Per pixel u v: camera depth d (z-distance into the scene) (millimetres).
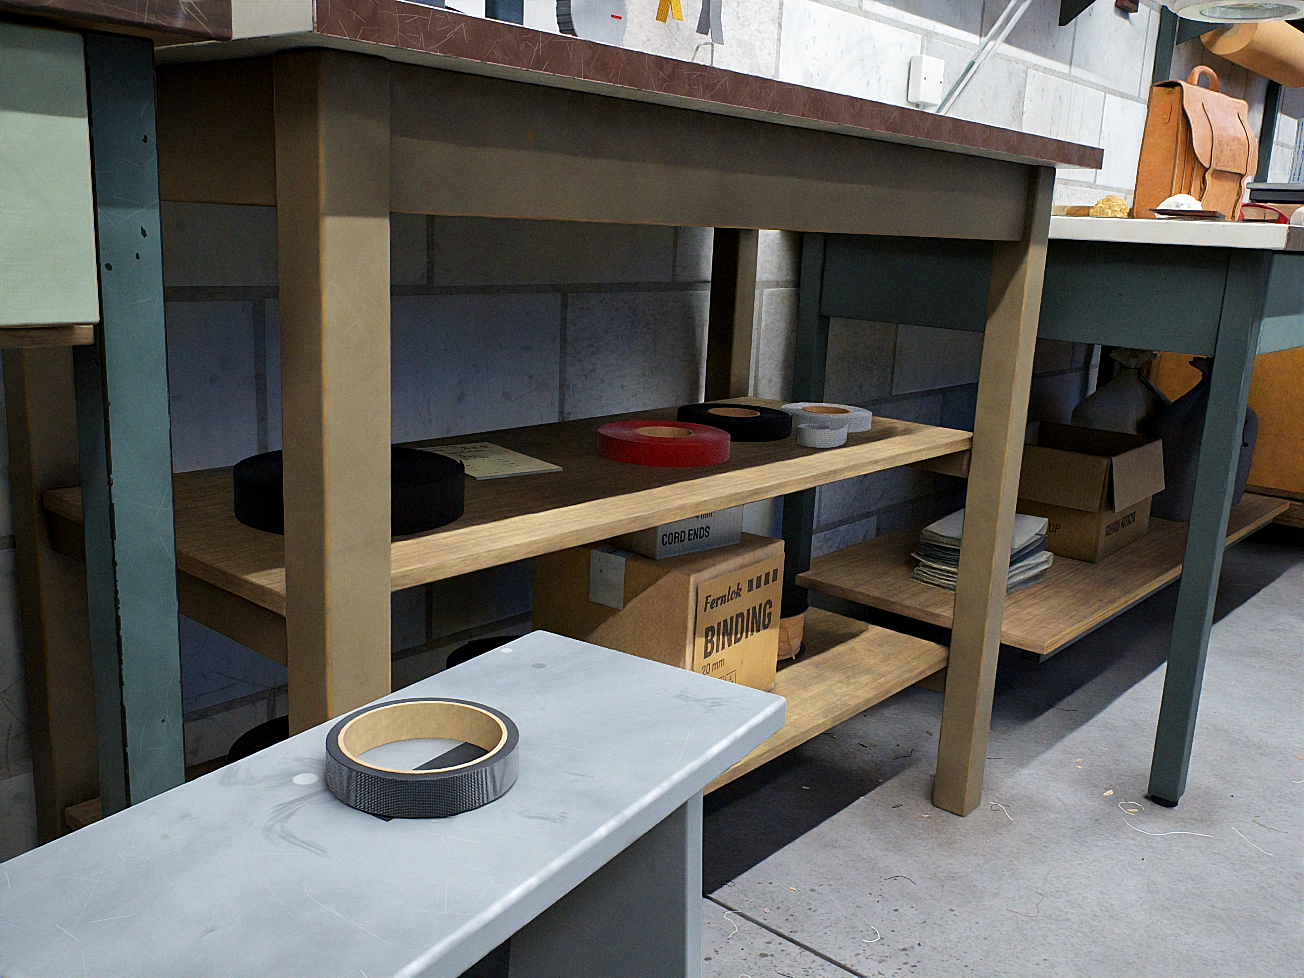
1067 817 1598
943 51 2189
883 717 1897
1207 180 2253
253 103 727
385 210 707
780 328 1951
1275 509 2688
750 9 1744
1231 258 1486
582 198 847
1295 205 2813
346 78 671
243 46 676
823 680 1466
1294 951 1317
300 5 611
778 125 1008
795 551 1994
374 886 473
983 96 2339
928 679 1601
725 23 1707
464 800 533
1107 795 1666
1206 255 1509
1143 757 1796
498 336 1485
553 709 651
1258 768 1778
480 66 715
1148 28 2931
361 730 584
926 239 1762
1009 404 1457
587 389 1627
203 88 762
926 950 1286
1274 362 2992
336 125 672
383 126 696
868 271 1834
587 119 837
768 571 1358
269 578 803
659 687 689
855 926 1324
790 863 1448
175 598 639
